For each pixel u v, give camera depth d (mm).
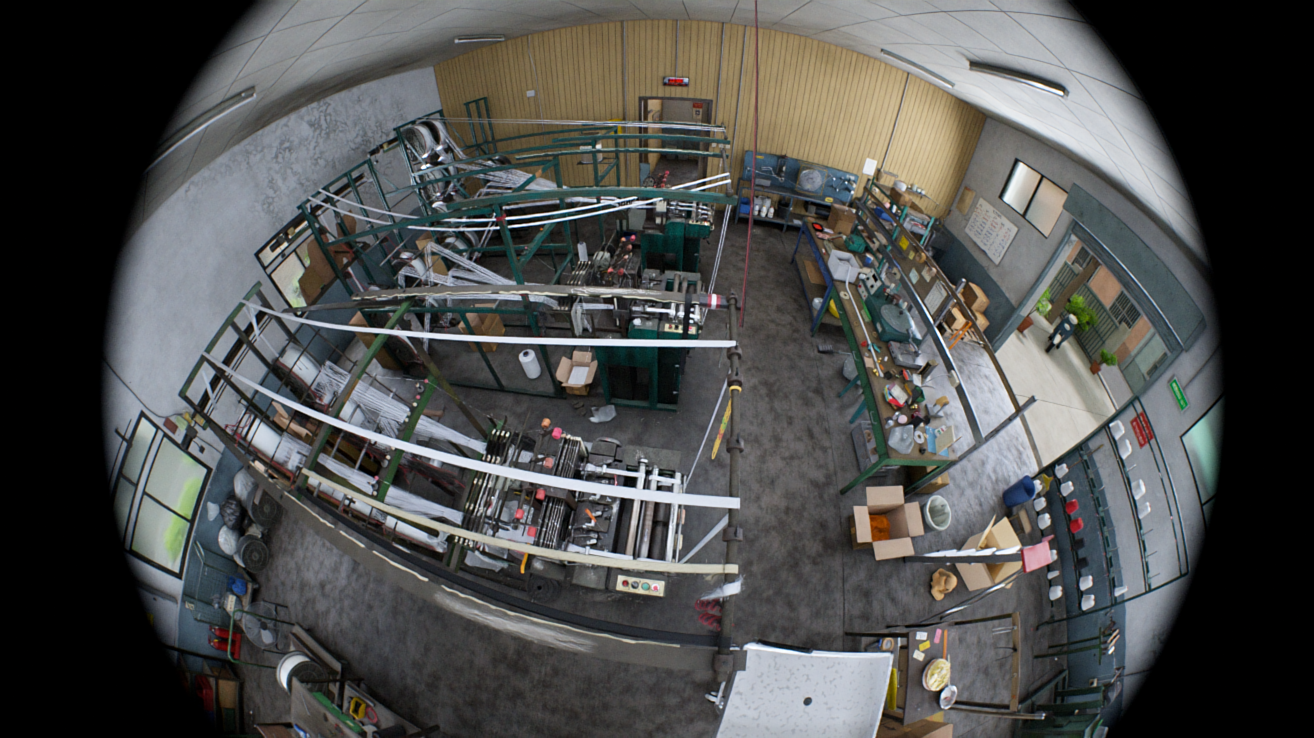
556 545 1260
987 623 1598
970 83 1587
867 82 3116
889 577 2064
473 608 460
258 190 1348
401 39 1280
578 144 2522
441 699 1406
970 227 3877
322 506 553
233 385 812
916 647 1138
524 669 1687
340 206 2763
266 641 922
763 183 4757
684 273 2631
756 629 1927
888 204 4551
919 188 4254
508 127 4482
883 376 2296
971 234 3886
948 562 1623
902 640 1559
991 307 3629
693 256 3602
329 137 2060
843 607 1971
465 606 460
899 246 2788
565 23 2748
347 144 2420
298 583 1606
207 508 1037
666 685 1691
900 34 1320
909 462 1958
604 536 1407
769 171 4721
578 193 1469
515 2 1437
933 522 2145
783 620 1954
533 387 3154
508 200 1503
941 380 3338
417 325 3741
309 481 1327
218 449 1332
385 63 1757
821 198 4745
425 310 2261
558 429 1310
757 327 3717
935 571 2026
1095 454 1532
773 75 3471
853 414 2910
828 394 3169
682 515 1561
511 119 4352
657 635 461
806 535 2342
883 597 1970
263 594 1345
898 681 1076
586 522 1420
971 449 1735
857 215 3667
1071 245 1829
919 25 945
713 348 3498
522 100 4064
